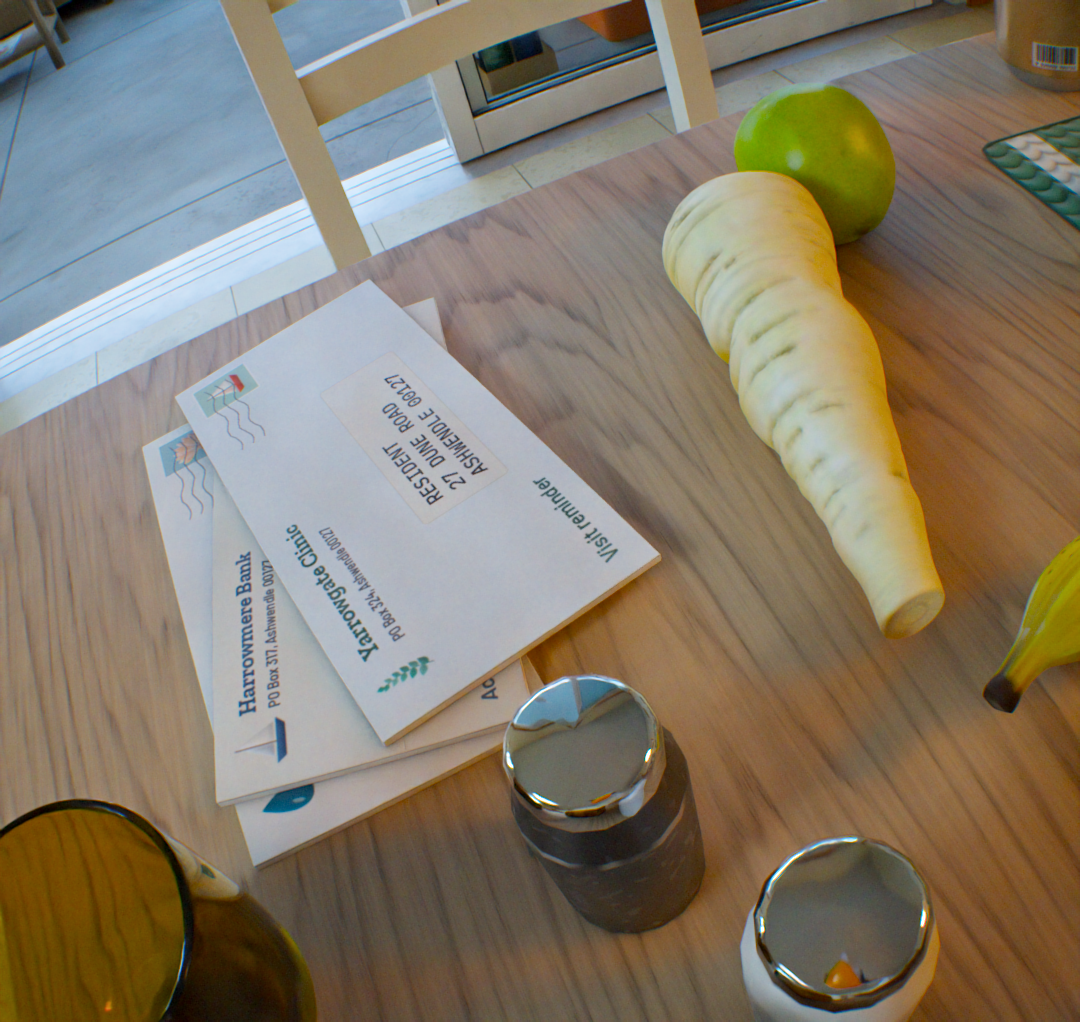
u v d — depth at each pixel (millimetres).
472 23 846
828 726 285
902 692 286
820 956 170
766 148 388
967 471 330
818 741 283
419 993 261
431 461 378
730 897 260
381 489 375
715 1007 241
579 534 339
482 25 851
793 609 313
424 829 294
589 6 868
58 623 386
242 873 297
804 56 2056
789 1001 179
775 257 341
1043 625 253
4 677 374
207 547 388
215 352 479
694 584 328
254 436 413
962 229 412
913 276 399
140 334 1933
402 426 395
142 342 1911
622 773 206
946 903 242
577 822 207
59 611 390
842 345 315
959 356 365
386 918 278
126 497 425
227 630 353
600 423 385
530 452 369
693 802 238
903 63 517
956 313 380
